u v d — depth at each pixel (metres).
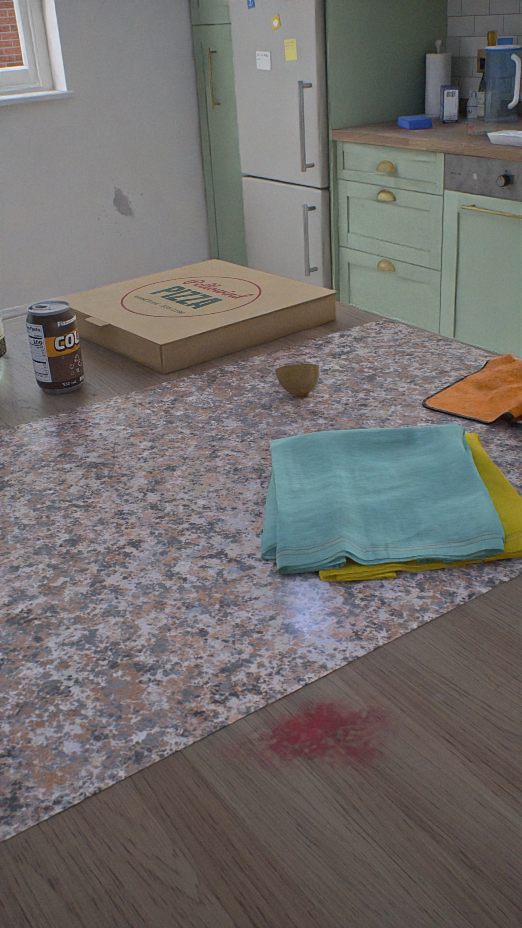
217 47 4.128
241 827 0.566
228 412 1.147
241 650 0.721
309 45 3.512
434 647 0.710
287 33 3.599
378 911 0.508
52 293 4.319
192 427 1.112
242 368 1.283
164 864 0.545
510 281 3.117
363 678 0.683
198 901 0.521
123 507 0.942
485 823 0.557
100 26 4.024
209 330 1.302
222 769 0.610
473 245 3.207
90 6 3.971
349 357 1.296
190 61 4.314
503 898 0.511
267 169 3.980
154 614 0.771
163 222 4.519
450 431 0.982
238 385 1.226
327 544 0.819
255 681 0.687
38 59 4.055
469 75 3.733
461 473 0.905
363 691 0.670
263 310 1.368
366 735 0.630
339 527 0.830
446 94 3.491
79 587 0.815
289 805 0.579
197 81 4.331
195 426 1.114
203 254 4.708
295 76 3.636
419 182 3.323
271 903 0.517
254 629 0.744
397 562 0.808
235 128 4.200
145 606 0.782
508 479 0.945
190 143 4.456
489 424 1.063
